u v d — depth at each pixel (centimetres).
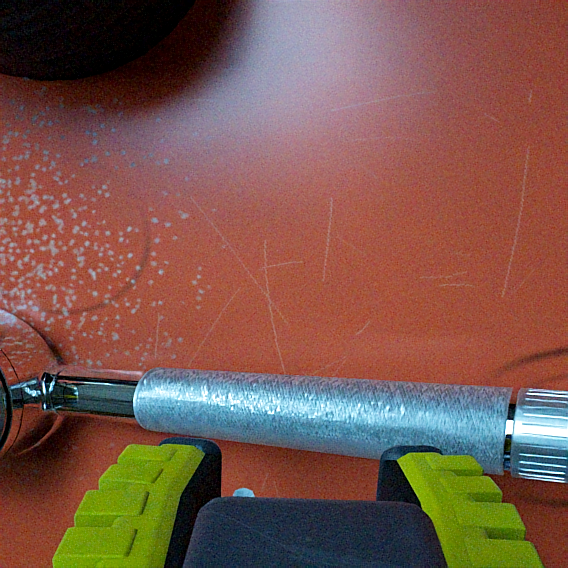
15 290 24.0
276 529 6.8
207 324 23.5
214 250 22.9
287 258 22.7
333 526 6.9
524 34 20.5
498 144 21.2
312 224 22.4
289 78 21.6
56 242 23.5
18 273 23.9
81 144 22.7
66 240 23.5
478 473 15.5
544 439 17.5
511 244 21.8
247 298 23.1
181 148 22.4
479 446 18.0
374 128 21.5
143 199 22.9
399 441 18.7
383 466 16.2
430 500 14.2
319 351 23.2
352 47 21.2
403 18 20.8
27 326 23.6
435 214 21.8
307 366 23.3
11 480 25.5
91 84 22.3
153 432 24.5
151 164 22.6
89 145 22.7
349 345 23.0
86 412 22.3
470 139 21.3
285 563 6.2
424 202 21.8
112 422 24.6
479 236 21.8
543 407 17.8
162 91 22.1
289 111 21.7
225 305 23.2
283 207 22.4
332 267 22.6
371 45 21.1
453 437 18.2
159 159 22.5
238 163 22.3
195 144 22.3
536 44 20.5
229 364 23.6
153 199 22.8
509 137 21.1
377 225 22.1
